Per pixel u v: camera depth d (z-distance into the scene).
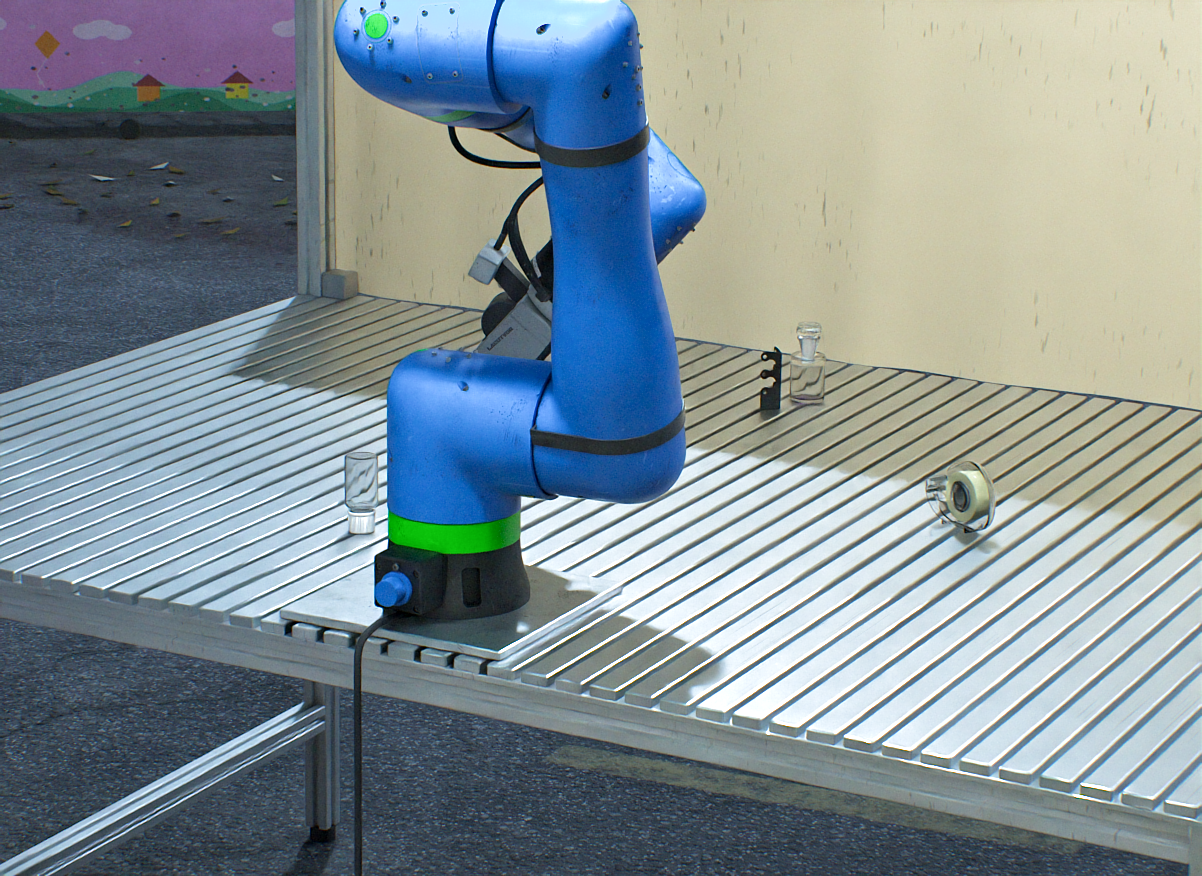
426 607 3.087
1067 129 4.002
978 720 2.890
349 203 4.564
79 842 4.199
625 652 3.058
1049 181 4.028
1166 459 3.770
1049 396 4.056
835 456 3.761
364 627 3.094
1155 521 3.518
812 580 3.289
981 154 4.064
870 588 3.284
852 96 4.132
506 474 3.066
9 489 3.575
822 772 2.878
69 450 3.737
